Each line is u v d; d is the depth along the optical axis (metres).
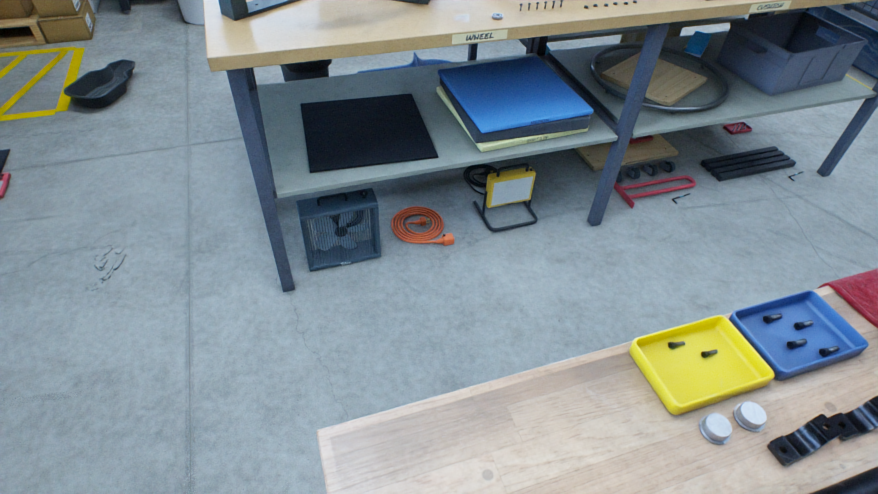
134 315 1.724
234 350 1.648
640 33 2.995
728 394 0.574
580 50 2.287
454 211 2.150
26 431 1.440
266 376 1.589
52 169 2.228
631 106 1.743
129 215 2.052
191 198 2.137
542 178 2.329
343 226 1.840
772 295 1.905
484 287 1.872
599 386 0.591
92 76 2.671
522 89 1.844
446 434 0.544
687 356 0.621
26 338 1.646
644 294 1.882
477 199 2.210
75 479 1.358
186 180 2.215
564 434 0.550
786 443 0.537
